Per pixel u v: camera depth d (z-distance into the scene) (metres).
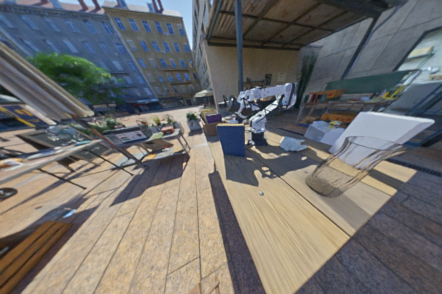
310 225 0.199
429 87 2.463
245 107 0.408
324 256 0.160
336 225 0.198
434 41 3.389
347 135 0.342
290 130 2.355
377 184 0.262
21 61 0.892
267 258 0.165
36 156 0.759
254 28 2.126
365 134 0.290
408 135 0.219
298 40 2.855
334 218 0.205
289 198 0.254
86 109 1.234
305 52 3.463
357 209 0.215
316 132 1.473
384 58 2.577
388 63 2.552
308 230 0.192
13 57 0.849
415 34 2.162
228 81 3.041
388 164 0.320
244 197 0.270
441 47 3.330
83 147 0.936
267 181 0.310
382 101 1.374
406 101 2.790
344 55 3.162
